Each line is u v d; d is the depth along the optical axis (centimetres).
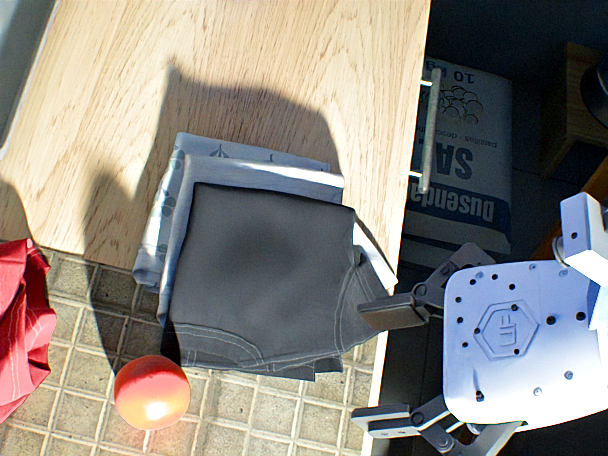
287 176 81.9
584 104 189.3
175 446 71.0
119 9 91.2
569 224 46.3
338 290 78.0
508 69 212.2
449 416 59.7
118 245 78.6
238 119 87.0
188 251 76.0
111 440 70.3
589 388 53.1
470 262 62.9
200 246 76.5
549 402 53.9
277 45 92.2
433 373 175.0
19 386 69.2
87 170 81.6
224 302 75.5
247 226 78.6
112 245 78.5
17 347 69.6
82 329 74.3
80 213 79.5
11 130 79.5
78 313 74.9
